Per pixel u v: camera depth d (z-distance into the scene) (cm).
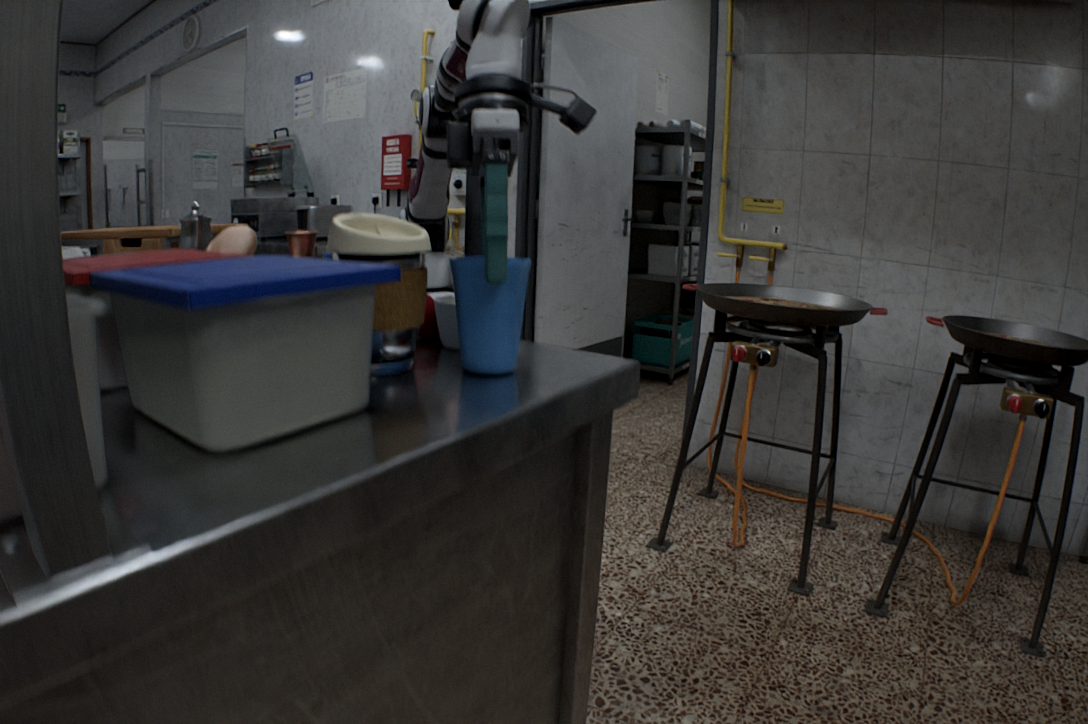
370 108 331.4
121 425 37.4
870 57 190.1
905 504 191.0
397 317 51.0
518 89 50.1
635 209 407.2
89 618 20.5
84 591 20.4
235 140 592.0
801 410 232.1
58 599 19.4
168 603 23.7
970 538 196.0
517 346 55.0
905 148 191.0
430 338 67.8
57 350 19.1
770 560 187.7
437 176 88.1
